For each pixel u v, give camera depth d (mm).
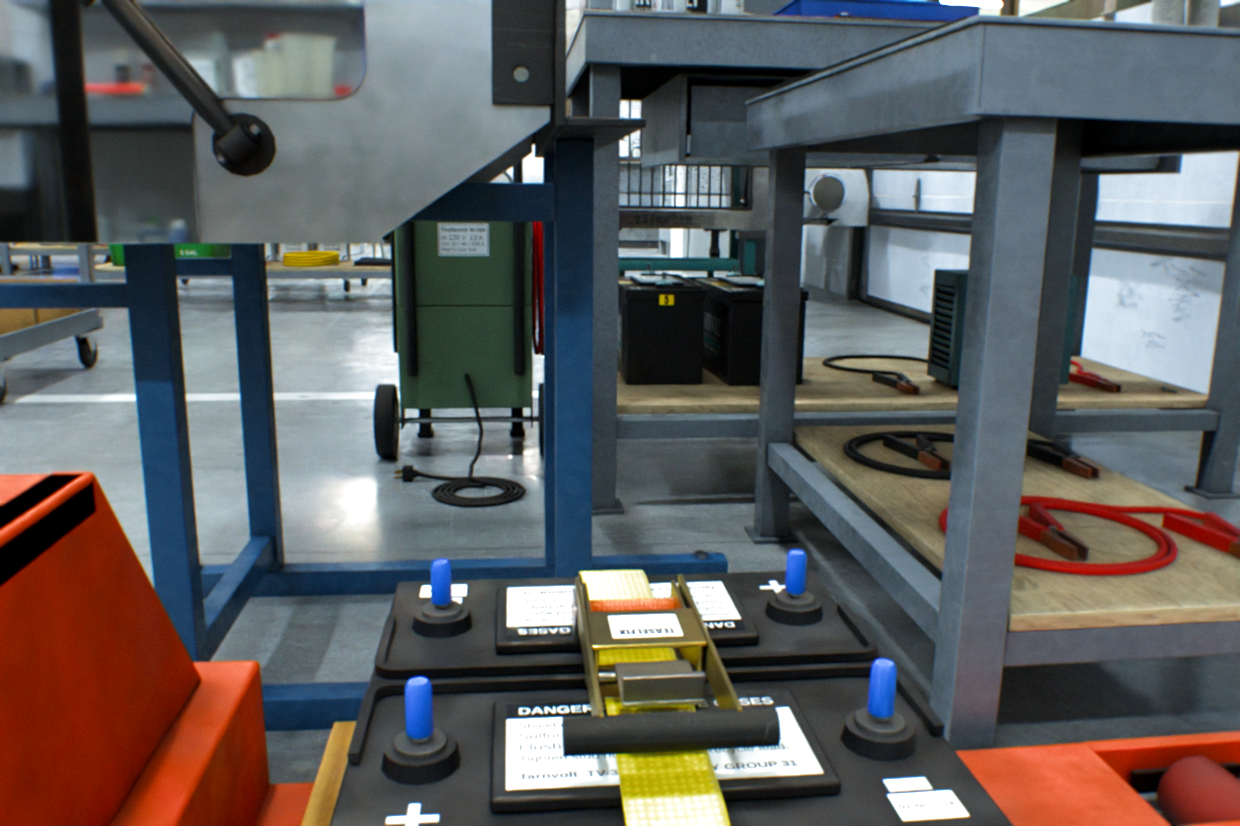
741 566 1673
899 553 1221
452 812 486
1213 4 2029
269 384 1465
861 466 1540
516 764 511
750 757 520
